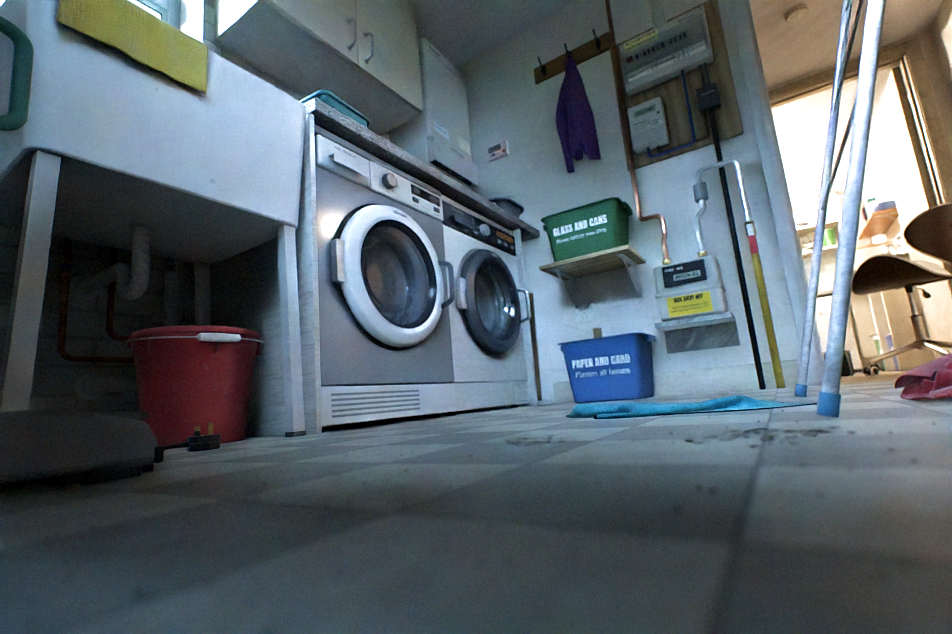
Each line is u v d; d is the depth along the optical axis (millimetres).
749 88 1949
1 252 1145
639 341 1843
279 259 1159
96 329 1279
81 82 824
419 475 347
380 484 321
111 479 480
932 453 274
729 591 117
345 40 1863
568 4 2484
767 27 2771
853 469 247
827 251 5476
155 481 447
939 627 94
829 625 98
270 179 1121
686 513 189
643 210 2155
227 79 1055
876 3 532
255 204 1081
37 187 767
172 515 274
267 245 1320
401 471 375
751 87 1945
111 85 862
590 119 2263
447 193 1834
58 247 1239
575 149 2247
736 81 1992
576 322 2281
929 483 207
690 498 213
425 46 2423
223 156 1028
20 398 709
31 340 730
